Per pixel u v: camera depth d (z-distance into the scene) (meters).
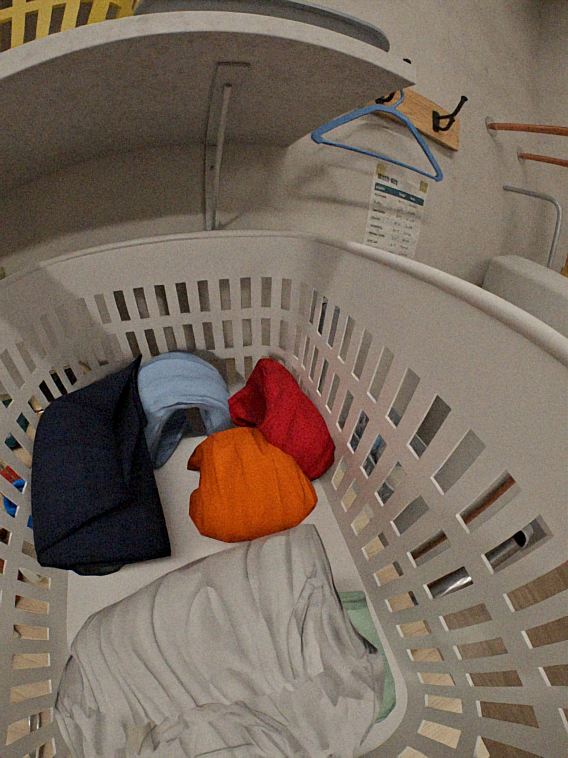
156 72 0.075
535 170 0.368
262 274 0.319
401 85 0.086
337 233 0.413
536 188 0.413
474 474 0.101
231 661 0.073
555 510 0.055
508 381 0.086
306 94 0.129
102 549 0.120
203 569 0.120
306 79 0.104
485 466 0.095
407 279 0.145
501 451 0.088
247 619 0.088
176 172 0.284
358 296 0.201
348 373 0.223
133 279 0.276
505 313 0.083
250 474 0.194
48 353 0.227
